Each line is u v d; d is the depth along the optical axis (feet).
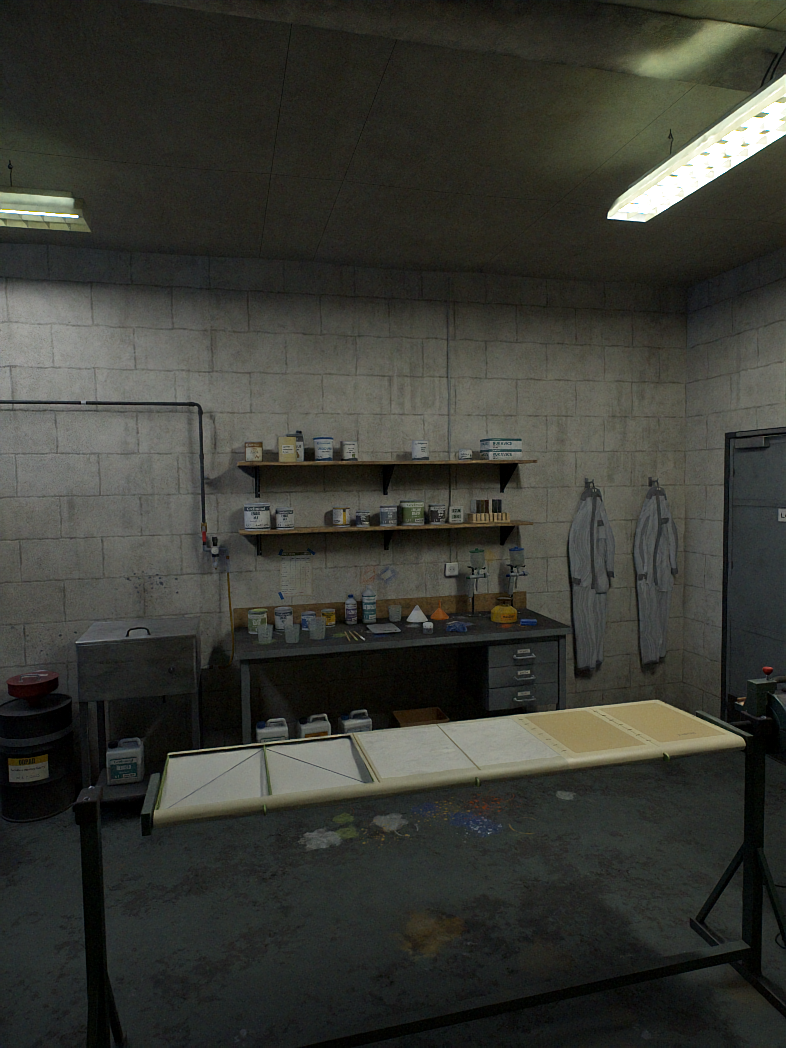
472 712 15.037
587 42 6.819
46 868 10.192
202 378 13.218
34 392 12.499
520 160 9.359
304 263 13.575
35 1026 7.214
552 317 14.972
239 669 13.715
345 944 8.417
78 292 12.586
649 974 7.301
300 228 11.808
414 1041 6.945
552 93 7.748
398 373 14.181
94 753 13.118
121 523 13.002
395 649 12.366
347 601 13.683
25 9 6.248
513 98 7.825
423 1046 6.882
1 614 12.574
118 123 8.235
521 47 6.881
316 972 7.944
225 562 13.526
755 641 14.038
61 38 6.645
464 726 7.529
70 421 12.678
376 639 12.353
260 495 13.621
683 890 9.409
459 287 14.404
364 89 7.655
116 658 11.289
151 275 12.882
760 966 7.657
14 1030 7.165
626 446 15.612
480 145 8.897
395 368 14.159
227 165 9.395
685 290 15.762
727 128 7.235
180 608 13.362
